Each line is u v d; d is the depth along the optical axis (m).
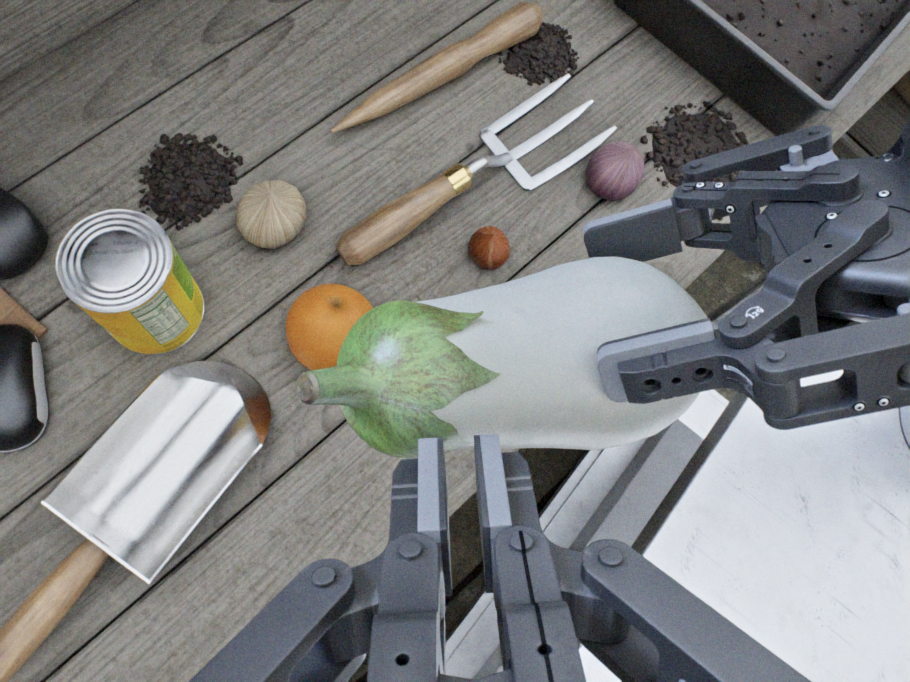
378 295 0.598
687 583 0.626
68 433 0.534
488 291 0.245
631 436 0.267
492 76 0.678
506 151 0.649
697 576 0.629
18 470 0.522
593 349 0.240
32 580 0.501
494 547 0.154
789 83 0.629
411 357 0.208
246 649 0.134
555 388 0.234
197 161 0.606
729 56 0.664
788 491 0.663
